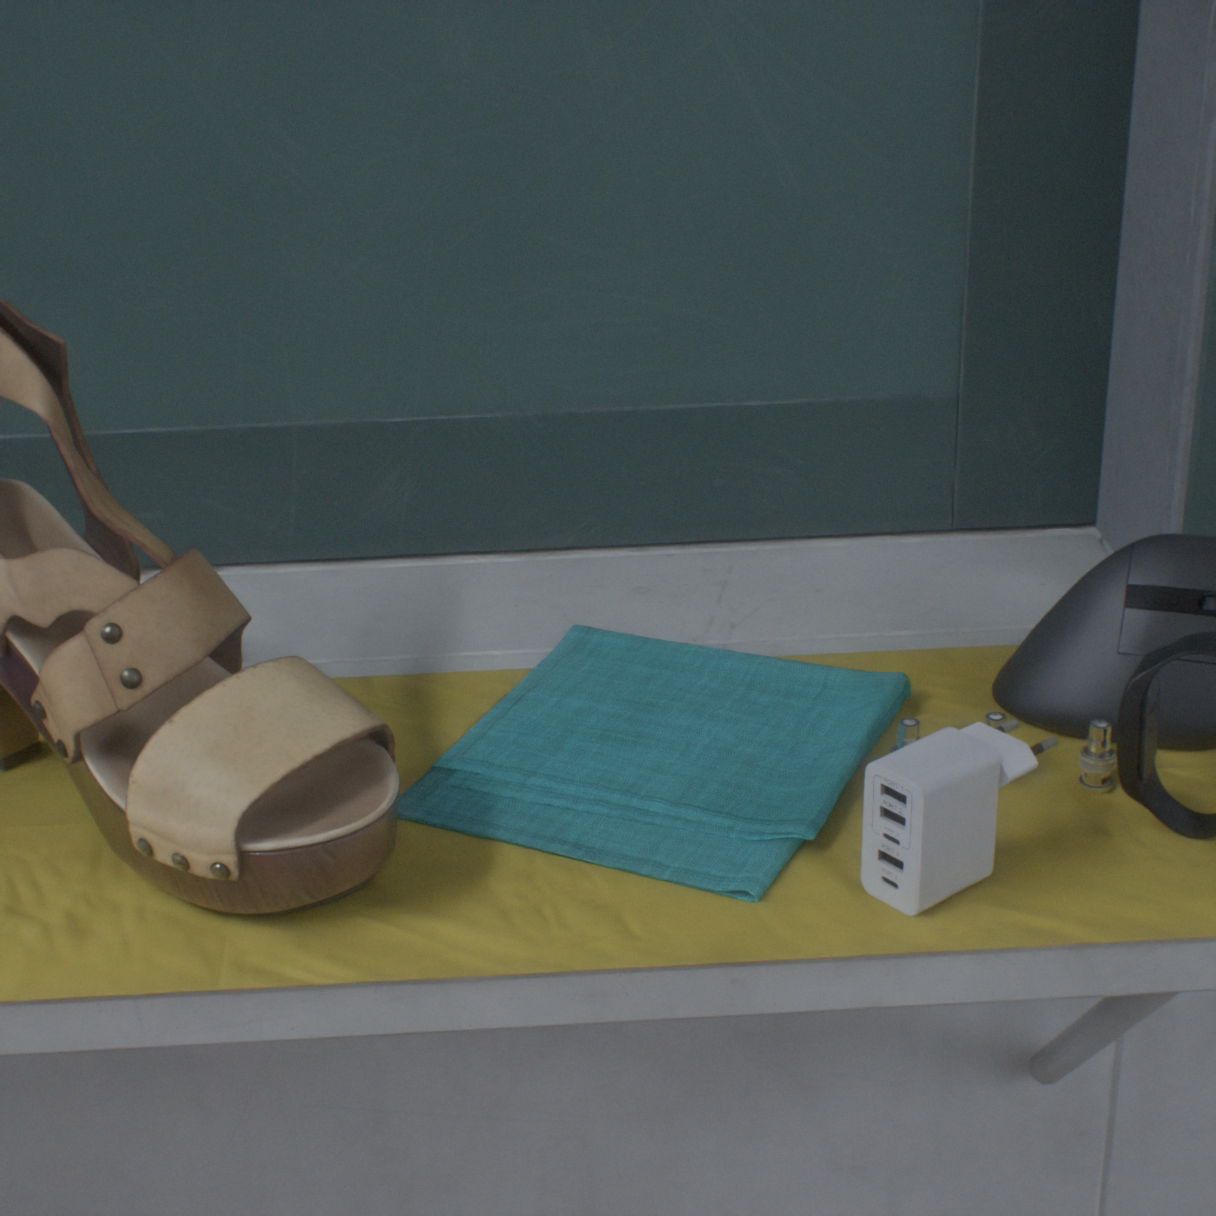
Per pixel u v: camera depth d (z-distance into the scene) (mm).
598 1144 1120
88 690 797
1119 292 1030
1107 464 1064
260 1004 761
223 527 1076
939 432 1073
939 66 998
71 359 1037
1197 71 905
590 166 1010
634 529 1087
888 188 1022
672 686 944
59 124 989
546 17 979
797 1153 1130
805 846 830
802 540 1098
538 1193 1132
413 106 994
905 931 775
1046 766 880
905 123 1009
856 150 1013
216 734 779
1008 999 777
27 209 1005
